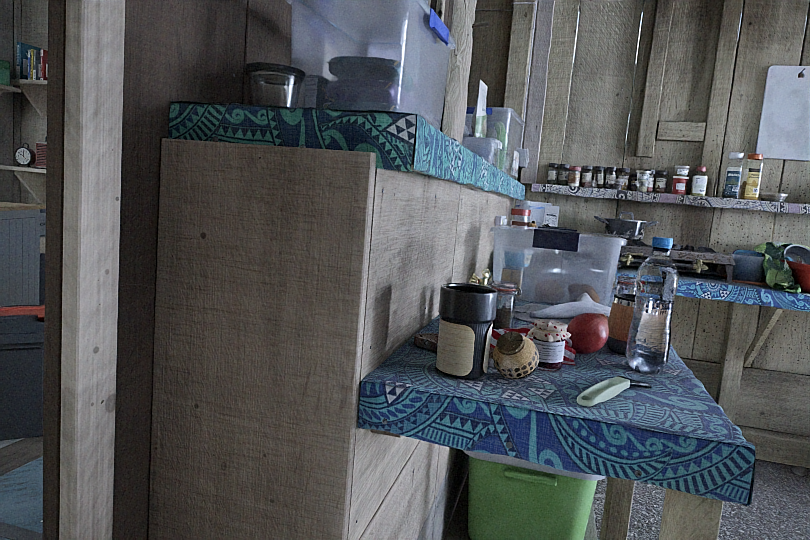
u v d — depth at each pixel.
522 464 1.595
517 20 2.778
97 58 0.642
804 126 2.586
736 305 2.679
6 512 1.152
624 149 2.810
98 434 0.708
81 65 0.624
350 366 0.750
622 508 1.276
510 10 2.873
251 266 0.773
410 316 1.005
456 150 0.986
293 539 0.797
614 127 2.810
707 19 2.663
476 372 0.809
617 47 2.772
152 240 0.800
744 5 2.621
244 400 0.795
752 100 2.648
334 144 0.745
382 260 0.804
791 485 2.453
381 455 0.921
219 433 0.811
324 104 0.949
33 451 2.182
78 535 0.695
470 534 1.717
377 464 0.903
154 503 0.851
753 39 2.624
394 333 0.913
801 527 2.107
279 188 0.752
